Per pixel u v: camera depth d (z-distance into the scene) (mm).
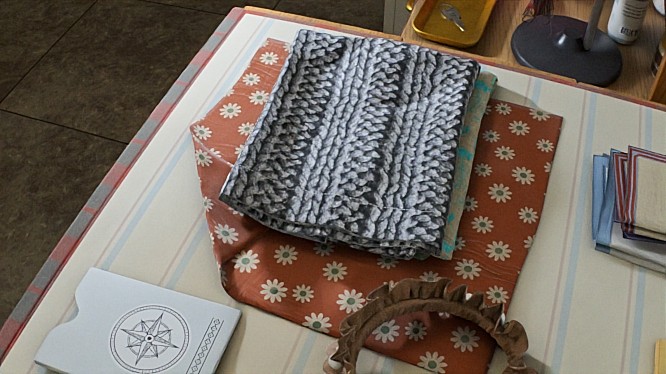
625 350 506
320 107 649
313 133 626
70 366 484
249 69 717
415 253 546
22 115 1872
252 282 547
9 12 2220
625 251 558
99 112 1874
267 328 522
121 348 496
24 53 2062
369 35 761
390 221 559
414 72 672
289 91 645
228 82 706
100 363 486
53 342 496
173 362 491
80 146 1789
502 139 652
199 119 670
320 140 620
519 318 527
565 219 591
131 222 587
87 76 1978
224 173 618
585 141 654
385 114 630
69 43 2088
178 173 624
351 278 550
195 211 595
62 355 489
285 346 512
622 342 511
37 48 2076
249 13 790
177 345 501
